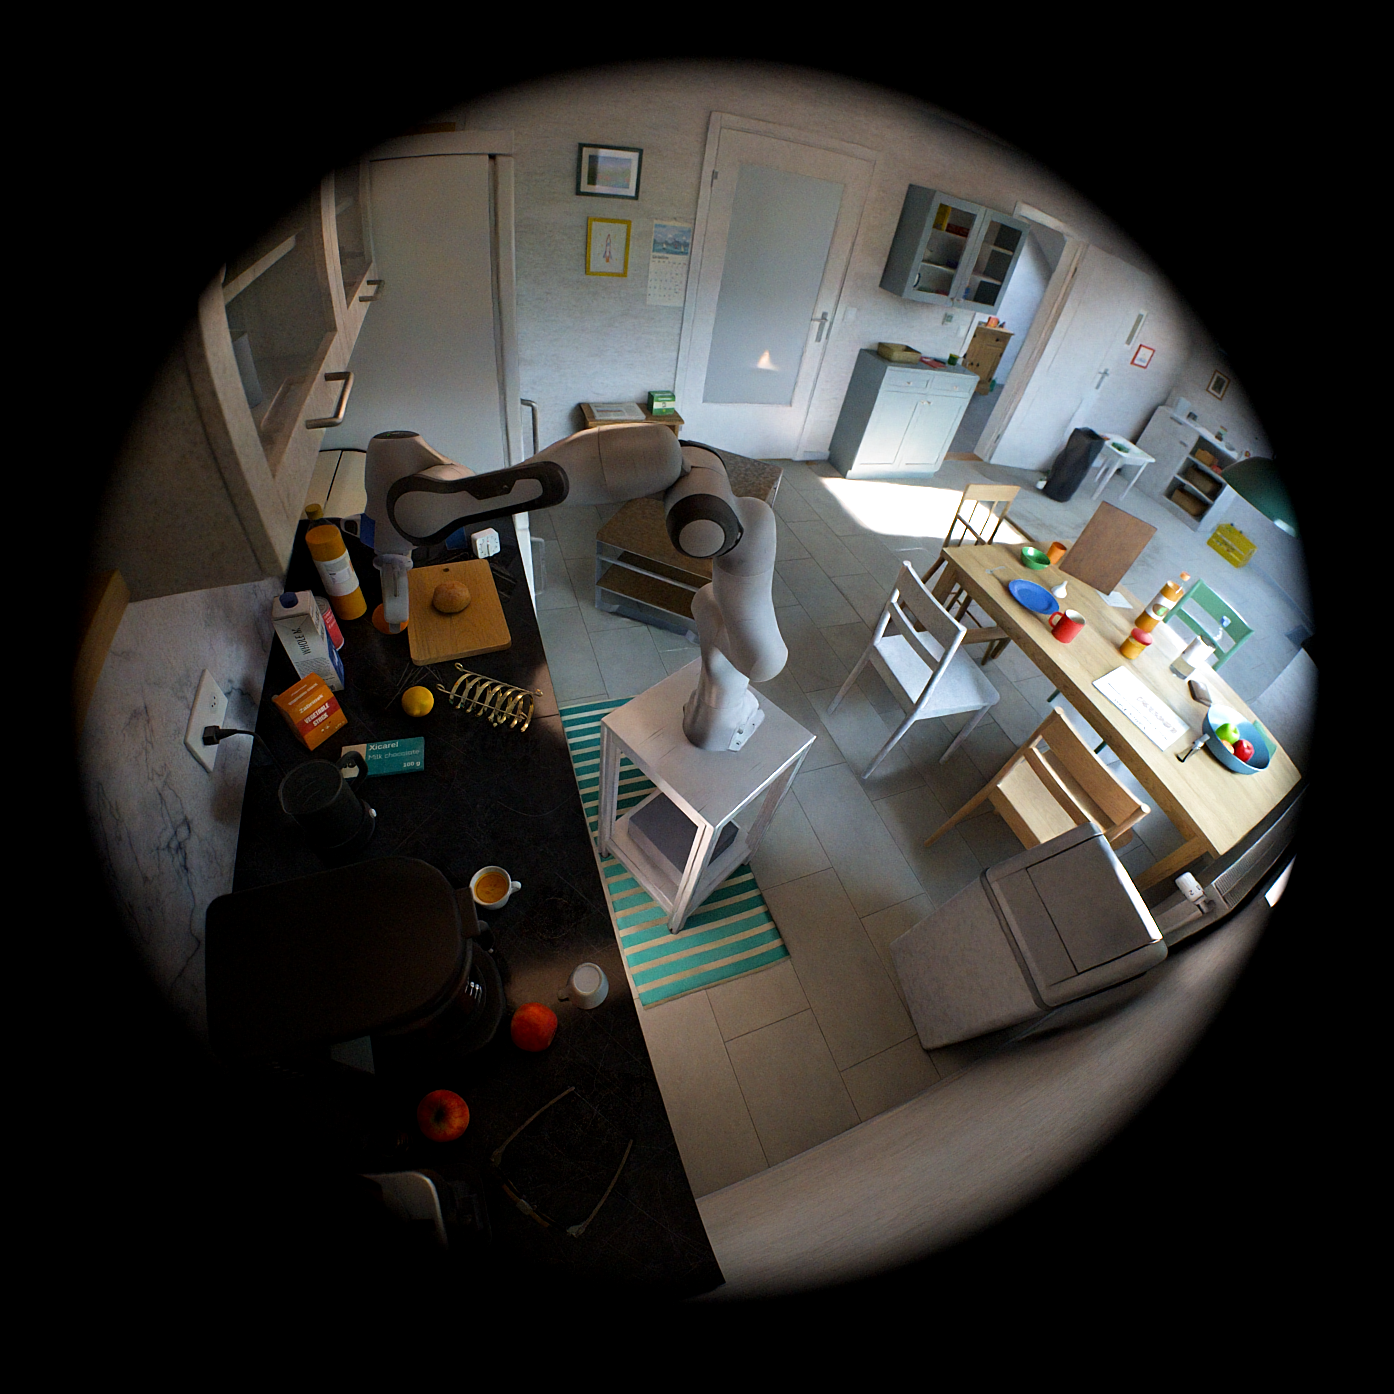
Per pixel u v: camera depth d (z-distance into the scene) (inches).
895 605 77.77
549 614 105.01
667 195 105.49
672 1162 26.13
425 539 29.17
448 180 43.92
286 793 31.26
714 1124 54.56
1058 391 174.91
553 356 123.51
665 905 65.02
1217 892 48.72
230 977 17.95
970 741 98.14
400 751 40.14
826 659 107.59
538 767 41.50
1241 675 129.32
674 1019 61.51
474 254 49.75
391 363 54.45
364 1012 18.29
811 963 68.03
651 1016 61.39
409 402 58.11
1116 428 206.38
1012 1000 48.01
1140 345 175.38
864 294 135.65
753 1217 35.65
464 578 54.01
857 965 68.53
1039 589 81.21
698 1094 56.43
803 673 103.94
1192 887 49.58
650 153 98.22
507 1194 23.92
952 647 67.36
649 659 100.62
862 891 75.68
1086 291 148.75
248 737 38.29
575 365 126.80
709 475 31.77
